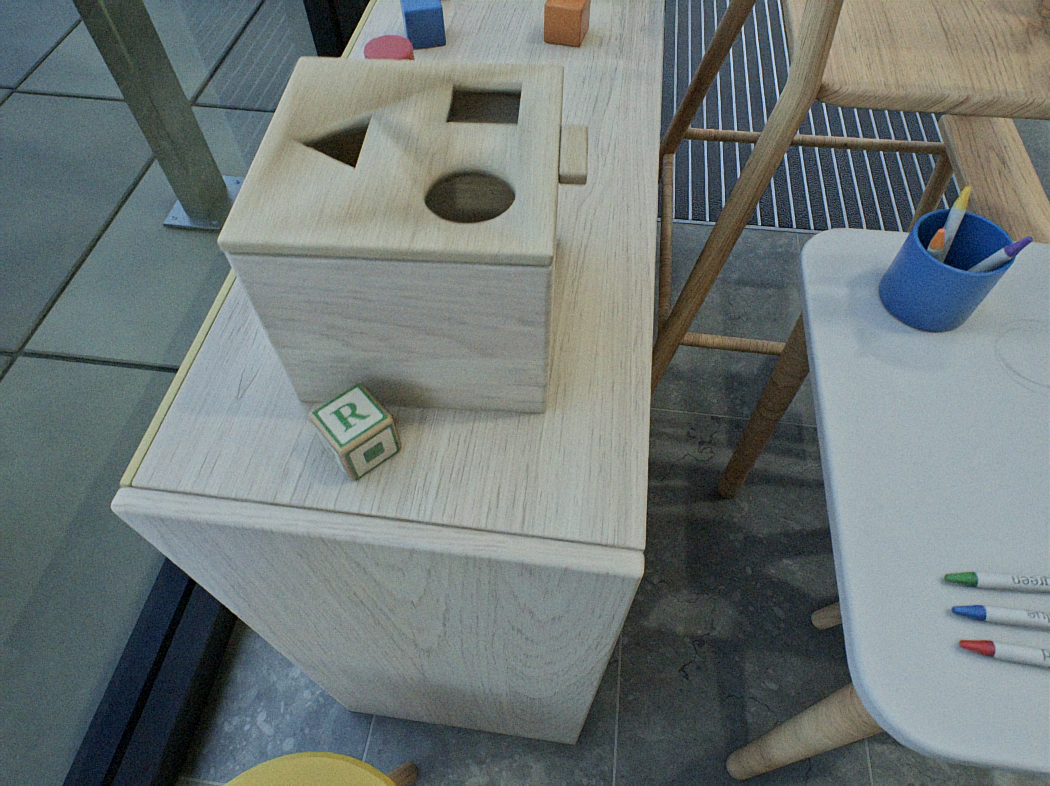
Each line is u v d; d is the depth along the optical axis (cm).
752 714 85.8
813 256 64.1
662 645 90.6
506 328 33.9
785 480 104.1
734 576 95.7
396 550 36.3
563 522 36.3
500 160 33.3
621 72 60.4
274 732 85.2
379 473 38.1
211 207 138.7
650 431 109.3
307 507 37.1
